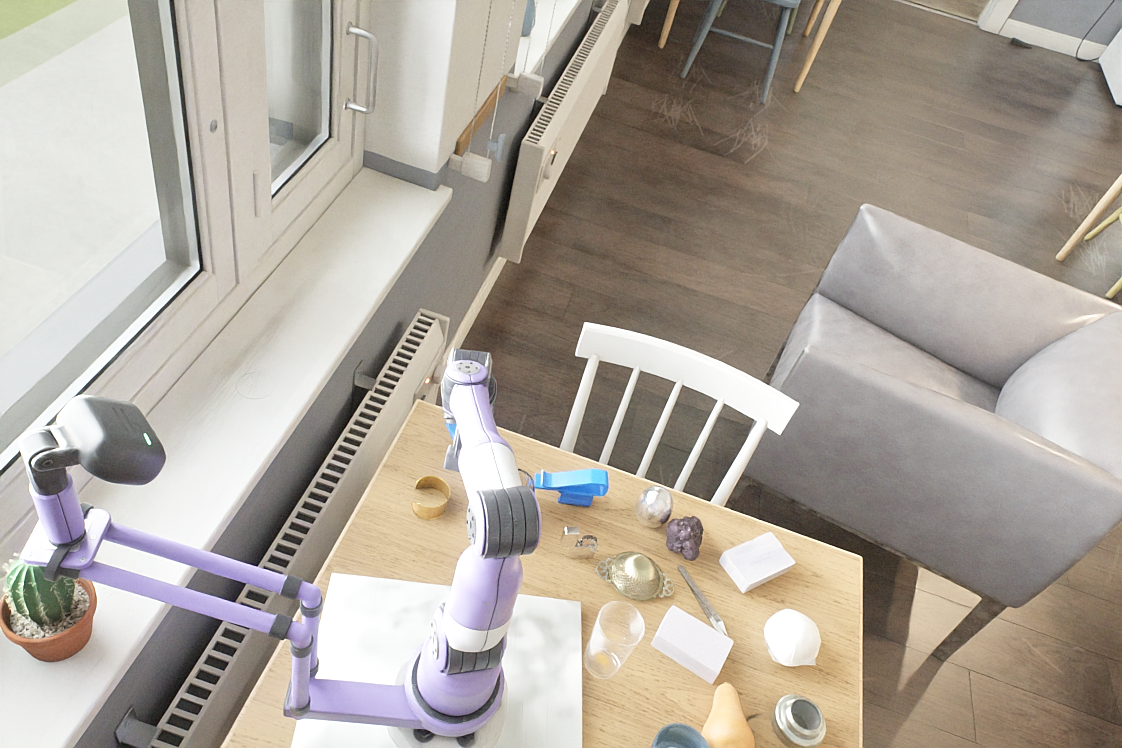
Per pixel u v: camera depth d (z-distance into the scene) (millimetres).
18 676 990
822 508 2097
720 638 1280
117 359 1164
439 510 1339
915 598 2376
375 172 1770
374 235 1634
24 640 943
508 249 2640
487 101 1941
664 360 1596
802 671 1305
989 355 2257
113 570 851
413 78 1618
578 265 3074
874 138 4195
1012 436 1789
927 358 2305
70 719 970
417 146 1712
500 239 2804
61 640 958
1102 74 5315
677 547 1377
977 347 2259
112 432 774
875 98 4499
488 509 793
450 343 2539
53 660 1000
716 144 3860
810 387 1903
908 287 2292
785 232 3488
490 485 825
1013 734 2160
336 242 1598
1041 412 2004
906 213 3774
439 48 1566
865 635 2262
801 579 1419
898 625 2305
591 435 2533
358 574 1262
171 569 1107
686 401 2713
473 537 804
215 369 1338
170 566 1109
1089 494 1777
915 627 2312
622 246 3205
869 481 1985
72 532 833
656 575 1336
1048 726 2196
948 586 2428
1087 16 5297
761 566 1383
